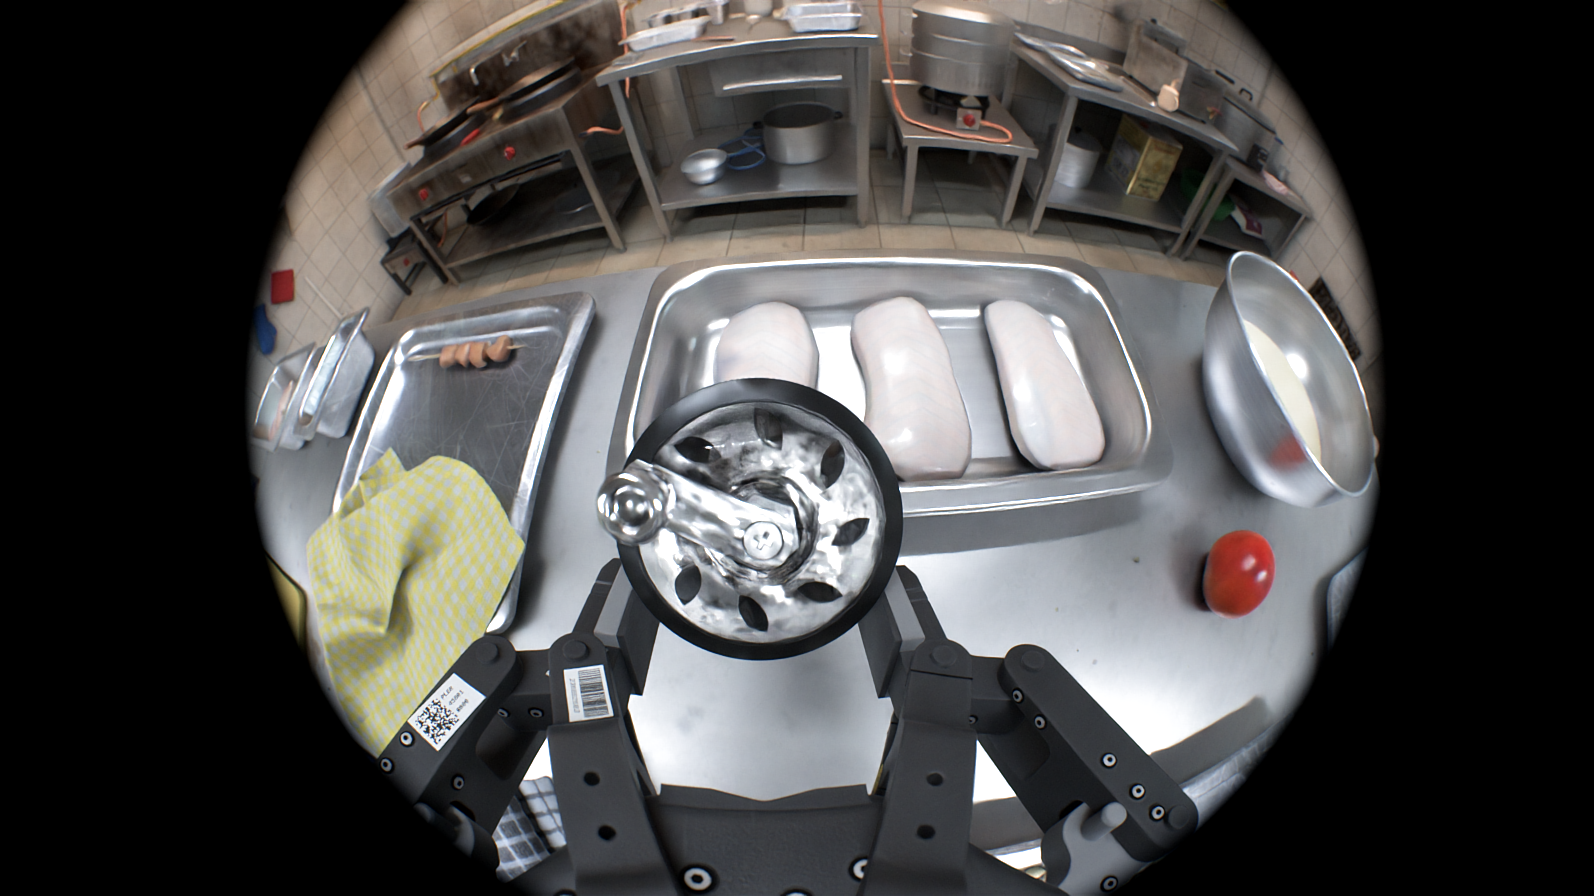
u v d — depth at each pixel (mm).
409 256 1549
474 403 281
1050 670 64
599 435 261
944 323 286
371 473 230
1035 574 202
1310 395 199
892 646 78
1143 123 1214
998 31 965
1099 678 165
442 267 1578
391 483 234
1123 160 1407
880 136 1895
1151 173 1330
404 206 1173
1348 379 151
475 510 233
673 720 173
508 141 1079
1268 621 149
